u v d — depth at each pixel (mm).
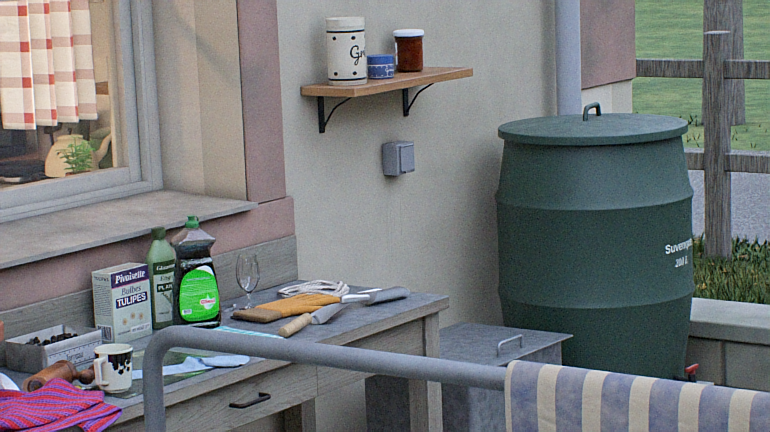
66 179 4820
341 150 5227
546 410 2515
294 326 4418
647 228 5438
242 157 4899
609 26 6358
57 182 4794
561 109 6039
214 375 4088
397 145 5353
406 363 2650
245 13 4844
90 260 4452
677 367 5623
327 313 4600
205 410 4108
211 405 4122
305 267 5132
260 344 2800
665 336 5538
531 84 6008
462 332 5425
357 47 5025
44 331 4301
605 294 5442
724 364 5953
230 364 4143
